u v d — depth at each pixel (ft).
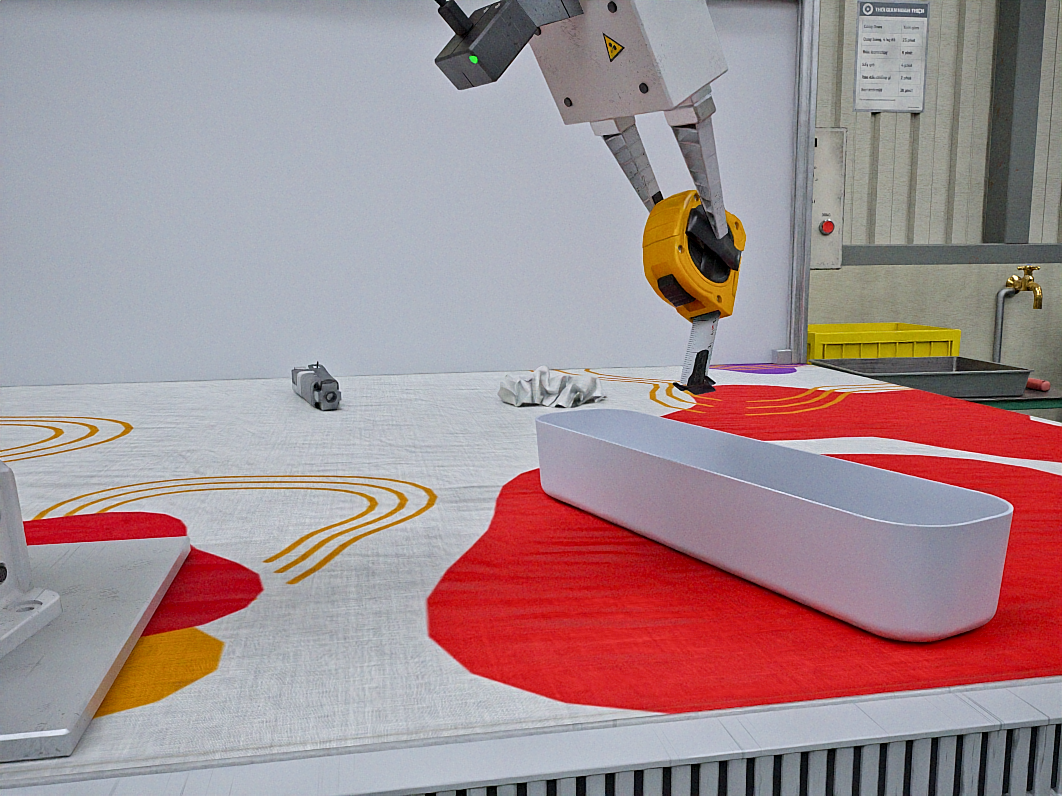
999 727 1.346
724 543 1.911
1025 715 1.365
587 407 4.158
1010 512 1.595
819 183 5.927
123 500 2.610
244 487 2.746
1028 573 1.944
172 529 2.322
